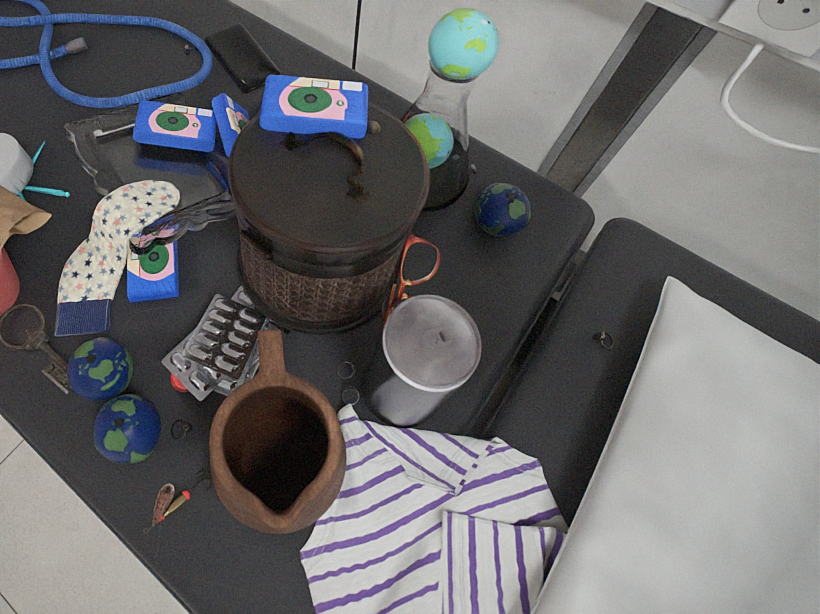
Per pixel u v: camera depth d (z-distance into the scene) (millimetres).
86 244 733
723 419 543
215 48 917
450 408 643
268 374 492
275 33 951
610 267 717
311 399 483
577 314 685
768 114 666
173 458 616
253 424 612
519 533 558
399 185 554
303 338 684
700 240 849
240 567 565
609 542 501
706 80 684
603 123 811
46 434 630
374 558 567
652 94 736
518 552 550
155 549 574
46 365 668
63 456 618
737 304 690
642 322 679
